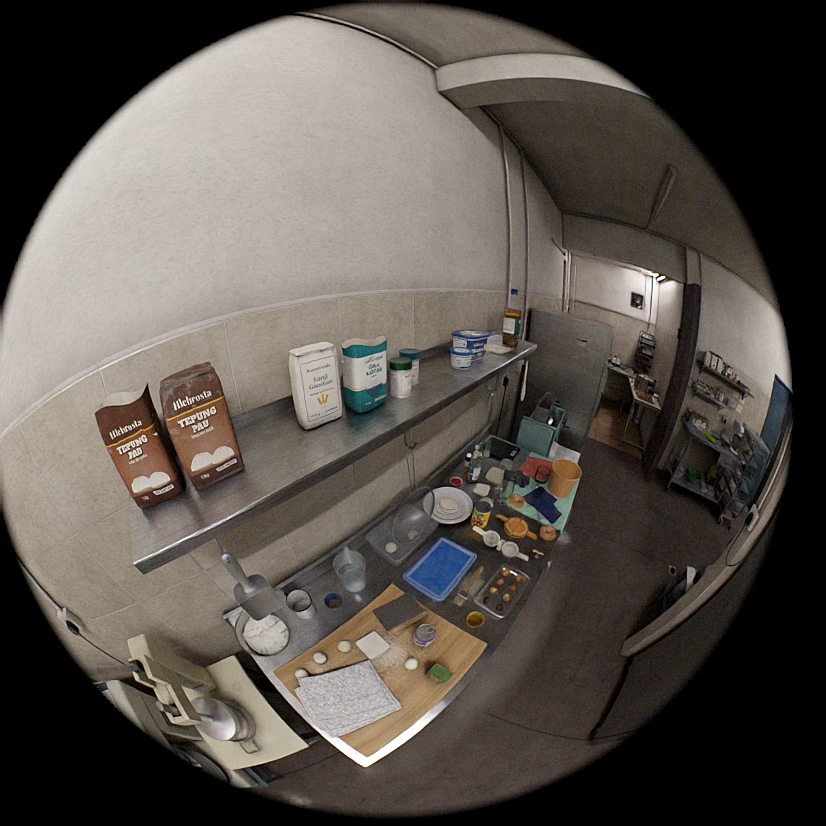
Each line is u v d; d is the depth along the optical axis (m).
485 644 0.585
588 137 0.591
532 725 0.479
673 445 2.040
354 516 0.977
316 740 0.476
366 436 0.529
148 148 0.129
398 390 0.673
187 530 0.288
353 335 0.722
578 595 1.279
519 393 1.985
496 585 0.814
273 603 0.439
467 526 1.098
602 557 1.504
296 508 0.752
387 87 0.394
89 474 0.262
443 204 0.801
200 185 0.285
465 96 0.509
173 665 0.290
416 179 0.669
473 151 0.805
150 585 0.388
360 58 0.253
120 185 0.136
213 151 0.255
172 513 0.309
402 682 0.490
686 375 1.495
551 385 1.867
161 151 0.162
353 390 0.586
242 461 0.422
